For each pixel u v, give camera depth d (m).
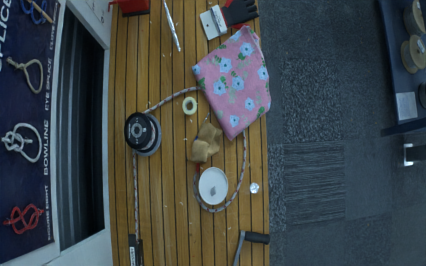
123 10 1.078
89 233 1.270
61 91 1.052
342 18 1.998
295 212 1.882
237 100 1.068
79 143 1.224
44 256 0.557
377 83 1.955
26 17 0.493
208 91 1.063
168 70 1.096
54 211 0.633
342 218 1.874
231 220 1.049
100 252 0.924
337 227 1.869
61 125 1.048
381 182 1.891
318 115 1.936
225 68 1.086
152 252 1.040
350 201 1.883
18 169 0.477
